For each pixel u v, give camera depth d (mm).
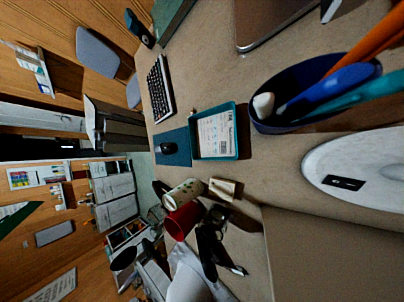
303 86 103
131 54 881
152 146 416
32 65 818
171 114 304
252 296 224
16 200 1429
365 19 106
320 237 110
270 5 141
